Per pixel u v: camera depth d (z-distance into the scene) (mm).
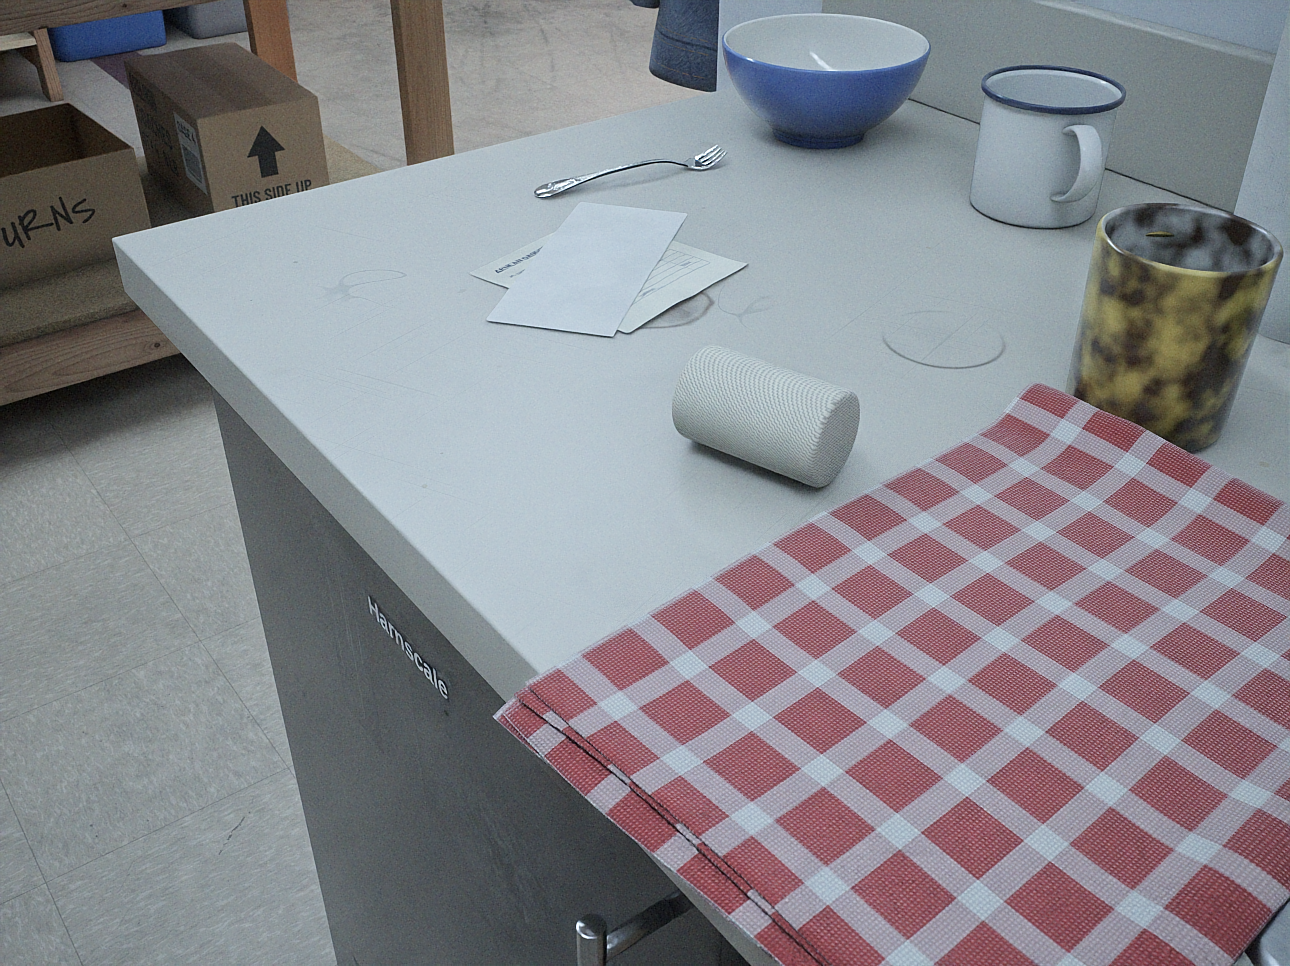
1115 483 571
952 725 451
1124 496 565
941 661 478
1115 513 556
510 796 641
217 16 4370
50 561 2008
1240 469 594
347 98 3863
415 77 2399
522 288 743
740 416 568
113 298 2316
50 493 2160
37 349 2207
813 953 374
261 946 1436
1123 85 871
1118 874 398
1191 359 569
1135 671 474
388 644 720
